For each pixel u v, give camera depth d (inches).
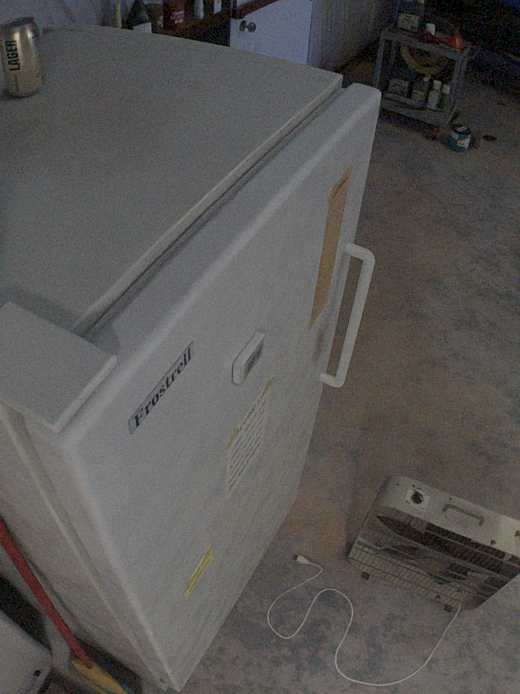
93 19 78.76
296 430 53.82
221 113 30.84
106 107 31.15
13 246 22.97
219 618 60.04
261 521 57.28
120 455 21.05
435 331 111.65
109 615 37.52
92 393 18.60
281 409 43.86
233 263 23.80
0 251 22.76
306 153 28.59
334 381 53.20
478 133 163.16
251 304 27.92
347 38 181.84
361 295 44.57
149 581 30.58
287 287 32.37
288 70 35.48
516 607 76.05
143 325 20.59
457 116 175.36
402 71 161.83
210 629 57.74
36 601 63.03
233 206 25.31
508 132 172.06
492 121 176.14
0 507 30.13
